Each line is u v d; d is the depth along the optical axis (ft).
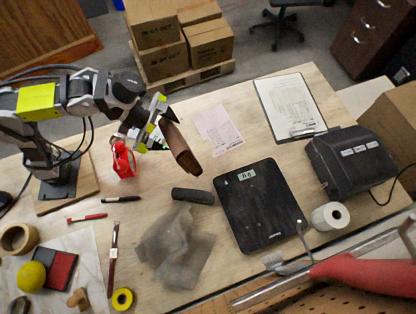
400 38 5.761
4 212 2.698
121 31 7.913
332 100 3.267
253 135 3.062
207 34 6.082
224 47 6.317
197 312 1.504
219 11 6.275
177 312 2.304
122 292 2.312
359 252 0.929
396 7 5.128
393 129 3.063
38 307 2.319
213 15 6.275
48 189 2.710
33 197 2.704
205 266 2.465
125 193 2.778
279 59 7.366
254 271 2.441
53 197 2.673
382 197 2.729
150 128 1.944
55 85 1.684
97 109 1.680
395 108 2.921
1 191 2.651
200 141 3.035
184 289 2.382
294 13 7.792
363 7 5.864
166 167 2.901
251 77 7.092
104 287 2.388
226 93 3.325
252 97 3.295
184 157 1.920
